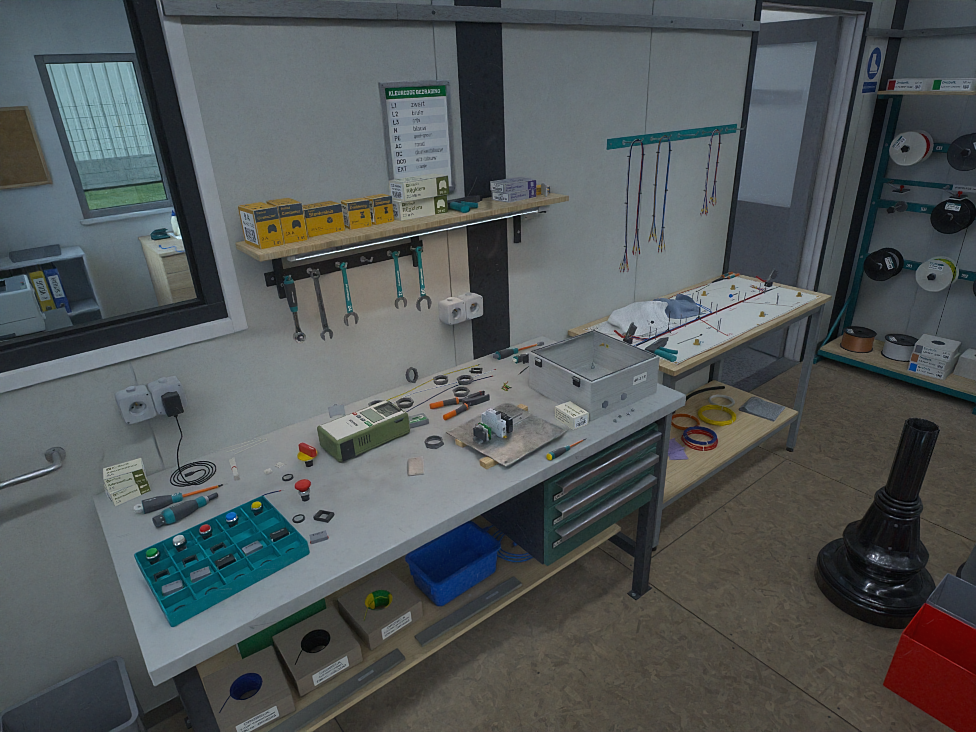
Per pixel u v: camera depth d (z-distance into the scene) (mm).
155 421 1636
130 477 1541
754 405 3140
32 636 1610
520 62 1995
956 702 1787
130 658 1807
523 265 2292
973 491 2843
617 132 2377
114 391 1549
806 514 2745
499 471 1622
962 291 3756
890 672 1930
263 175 1608
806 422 3458
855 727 1845
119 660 1662
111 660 1662
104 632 1731
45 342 1439
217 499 1553
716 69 2630
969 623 1888
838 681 1987
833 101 3519
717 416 3075
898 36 3541
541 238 2305
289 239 1571
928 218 3784
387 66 1722
